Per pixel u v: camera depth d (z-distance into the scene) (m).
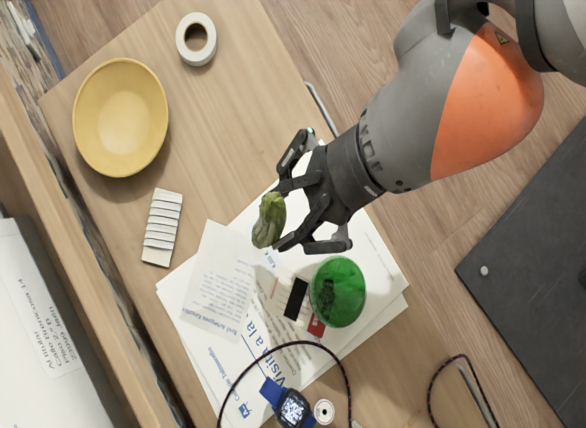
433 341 1.175
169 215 1.185
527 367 1.952
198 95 1.219
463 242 2.003
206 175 1.203
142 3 2.075
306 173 1.029
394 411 1.162
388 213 2.010
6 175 0.530
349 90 2.050
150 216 1.189
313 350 1.170
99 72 1.192
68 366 0.484
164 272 1.184
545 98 2.053
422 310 1.181
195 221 1.194
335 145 0.994
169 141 1.210
